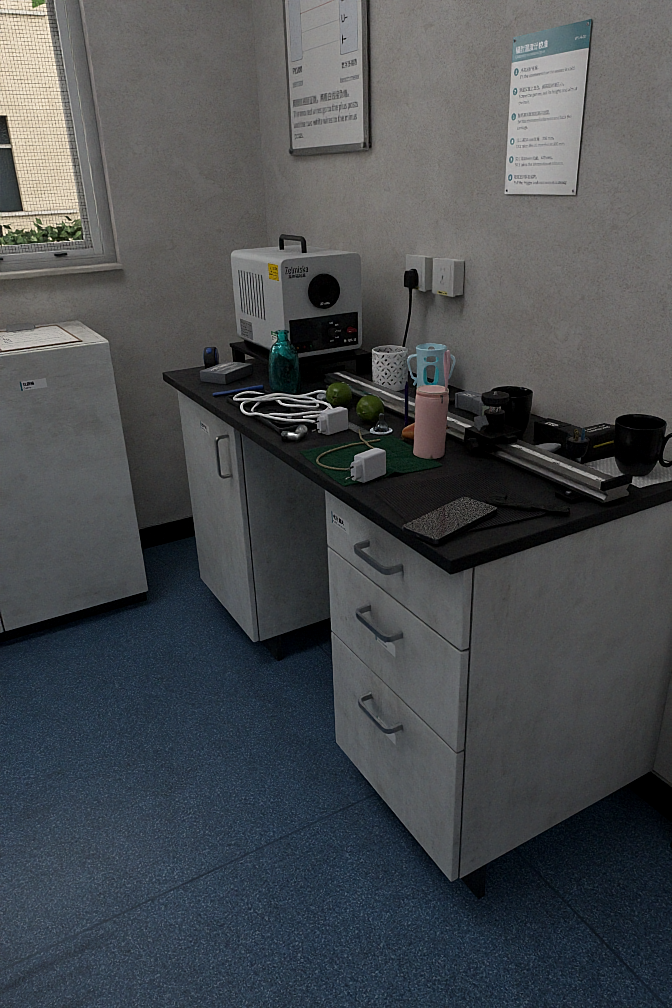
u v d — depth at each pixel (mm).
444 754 1319
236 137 2572
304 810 1698
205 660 2236
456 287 1833
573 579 1275
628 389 1482
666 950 1371
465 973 1343
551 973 1338
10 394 2075
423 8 1745
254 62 2518
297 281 1932
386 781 1562
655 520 1335
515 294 1696
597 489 1255
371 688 1522
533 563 1207
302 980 1341
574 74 1418
